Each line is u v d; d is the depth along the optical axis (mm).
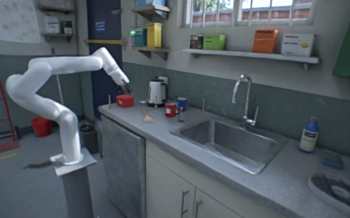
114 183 1594
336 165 851
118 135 1386
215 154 923
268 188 715
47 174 2054
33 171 2090
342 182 744
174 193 1107
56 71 934
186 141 1037
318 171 826
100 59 1031
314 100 1023
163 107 1593
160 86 1561
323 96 990
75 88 3341
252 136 1183
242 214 803
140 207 1350
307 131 954
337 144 983
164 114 1432
